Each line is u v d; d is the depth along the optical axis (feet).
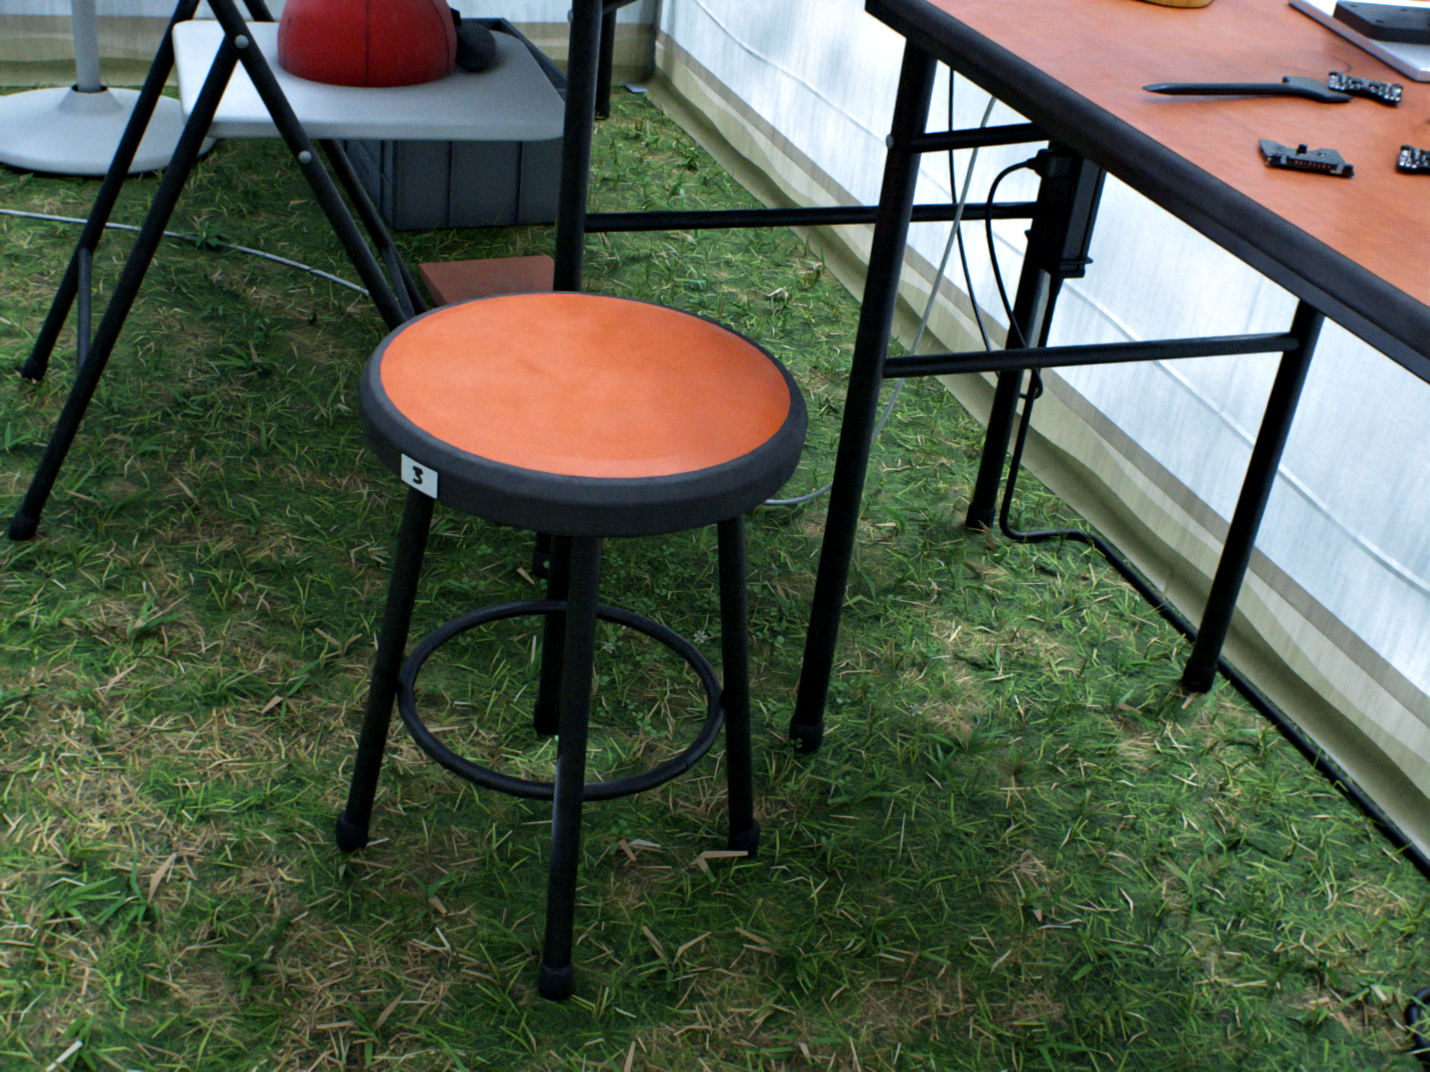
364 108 5.781
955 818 5.295
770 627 6.029
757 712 5.644
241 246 8.406
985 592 6.444
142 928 4.530
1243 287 6.108
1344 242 2.816
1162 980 4.795
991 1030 4.562
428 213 8.792
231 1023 4.293
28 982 4.331
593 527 3.815
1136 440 6.779
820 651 5.297
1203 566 6.450
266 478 6.560
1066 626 6.305
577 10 5.178
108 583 5.852
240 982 4.366
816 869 5.024
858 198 8.809
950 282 8.009
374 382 4.072
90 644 5.550
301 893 4.705
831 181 9.069
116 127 9.186
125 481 6.426
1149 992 4.749
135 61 10.237
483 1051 4.308
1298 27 4.114
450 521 6.444
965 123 7.765
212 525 6.235
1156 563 6.682
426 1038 4.309
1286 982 4.844
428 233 8.635
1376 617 5.639
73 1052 4.162
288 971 4.405
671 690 5.685
